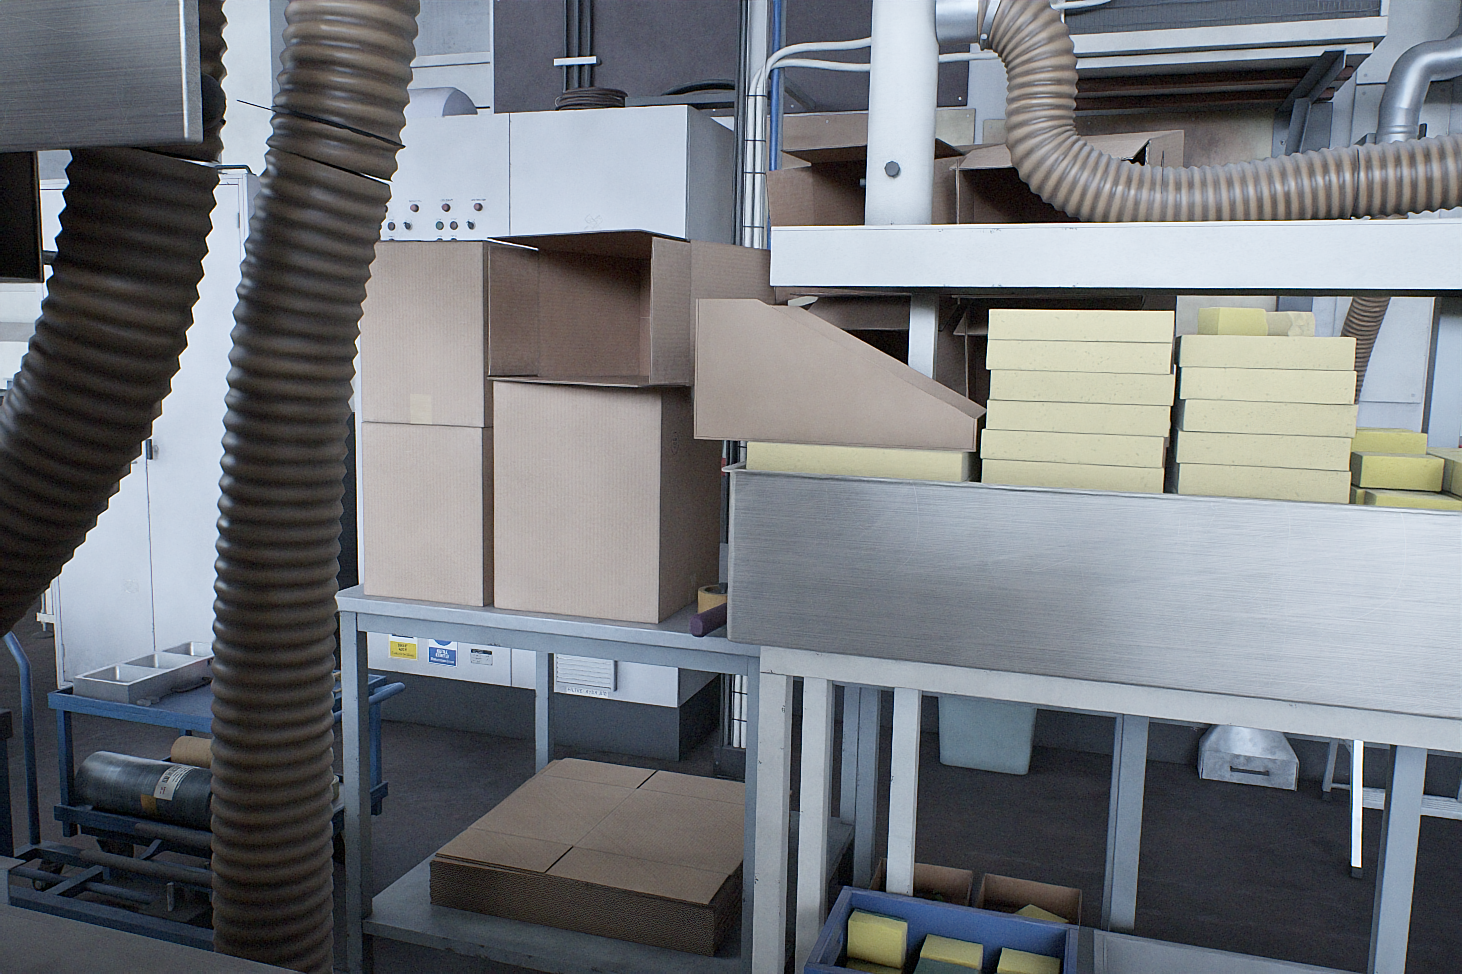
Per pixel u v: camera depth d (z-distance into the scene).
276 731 0.965
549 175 3.822
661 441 2.127
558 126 3.792
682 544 2.274
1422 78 3.271
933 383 1.780
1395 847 1.685
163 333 0.858
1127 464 1.447
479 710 4.185
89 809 2.976
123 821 2.878
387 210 4.029
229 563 0.948
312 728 0.986
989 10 1.604
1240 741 3.850
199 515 4.101
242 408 0.924
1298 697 1.393
